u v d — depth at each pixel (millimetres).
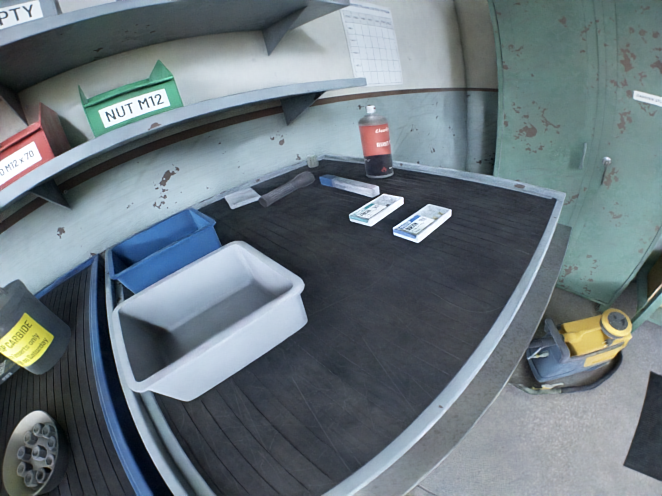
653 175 557
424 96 1072
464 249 326
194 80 474
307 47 609
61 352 236
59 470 82
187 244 347
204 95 511
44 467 77
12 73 137
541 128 842
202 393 195
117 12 162
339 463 136
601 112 599
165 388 161
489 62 1091
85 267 455
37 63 162
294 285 221
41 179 216
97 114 245
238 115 595
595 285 1009
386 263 328
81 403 171
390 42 788
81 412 161
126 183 481
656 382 552
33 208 334
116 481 99
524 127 895
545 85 702
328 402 185
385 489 137
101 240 483
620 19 277
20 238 325
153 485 104
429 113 1154
